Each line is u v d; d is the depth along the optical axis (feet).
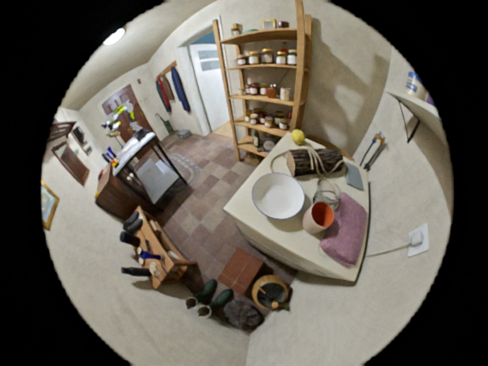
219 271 3.160
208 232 3.907
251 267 2.651
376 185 1.253
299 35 0.621
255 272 2.569
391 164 0.863
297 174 1.397
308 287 1.826
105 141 3.720
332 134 2.865
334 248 0.814
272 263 3.197
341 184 1.324
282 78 2.320
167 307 1.404
